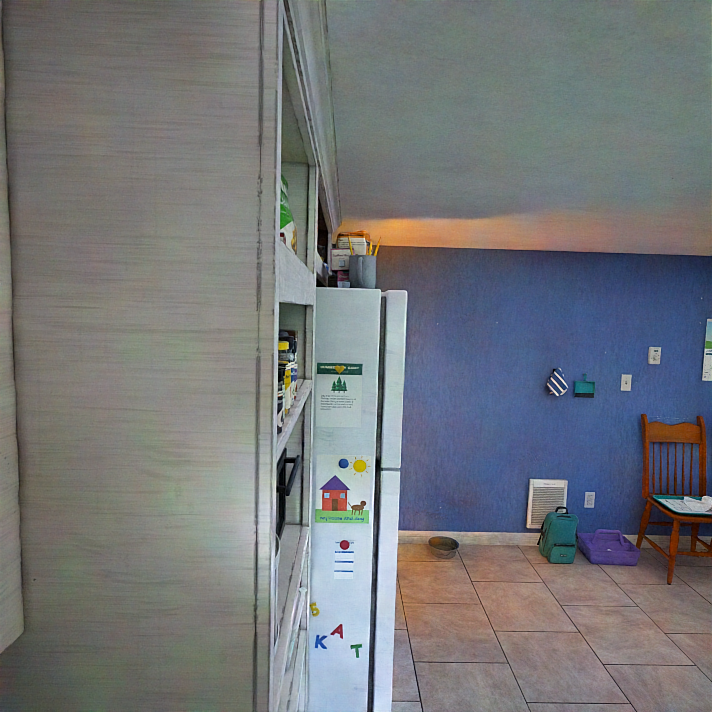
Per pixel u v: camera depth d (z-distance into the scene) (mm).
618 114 1045
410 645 2405
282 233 894
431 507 3449
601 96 962
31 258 578
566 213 2077
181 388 596
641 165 1391
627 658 2356
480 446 3416
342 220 2395
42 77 560
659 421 3424
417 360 3351
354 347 1458
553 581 3017
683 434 3351
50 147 567
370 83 935
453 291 3313
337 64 866
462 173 1523
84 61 559
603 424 3418
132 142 569
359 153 1357
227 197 576
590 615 2685
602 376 3387
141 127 567
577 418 3411
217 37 560
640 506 3479
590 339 3362
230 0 556
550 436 3419
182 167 572
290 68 725
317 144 1128
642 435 3365
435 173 1532
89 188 572
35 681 627
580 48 791
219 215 578
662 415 3421
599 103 994
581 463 3441
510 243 3014
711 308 3358
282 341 844
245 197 577
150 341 590
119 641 624
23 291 582
